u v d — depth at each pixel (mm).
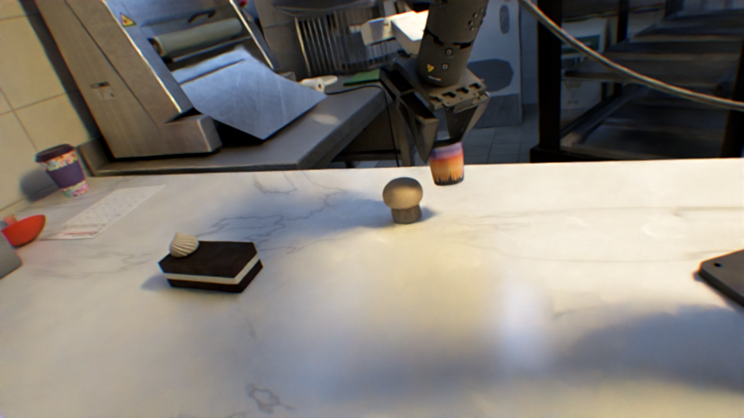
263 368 388
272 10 1662
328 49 1959
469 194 605
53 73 1063
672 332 334
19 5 985
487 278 438
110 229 751
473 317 394
